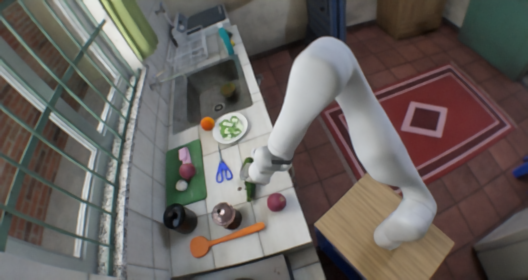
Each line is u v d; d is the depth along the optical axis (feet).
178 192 3.225
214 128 3.764
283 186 2.975
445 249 2.002
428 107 6.032
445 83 6.374
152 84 3.954
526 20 4.259
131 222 2.303
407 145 5.543
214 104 5.087
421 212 1.422
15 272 0.835
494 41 5.805
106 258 1.886
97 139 2.601
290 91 1.227
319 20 7.062
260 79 8.341
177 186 3.162
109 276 1.648
